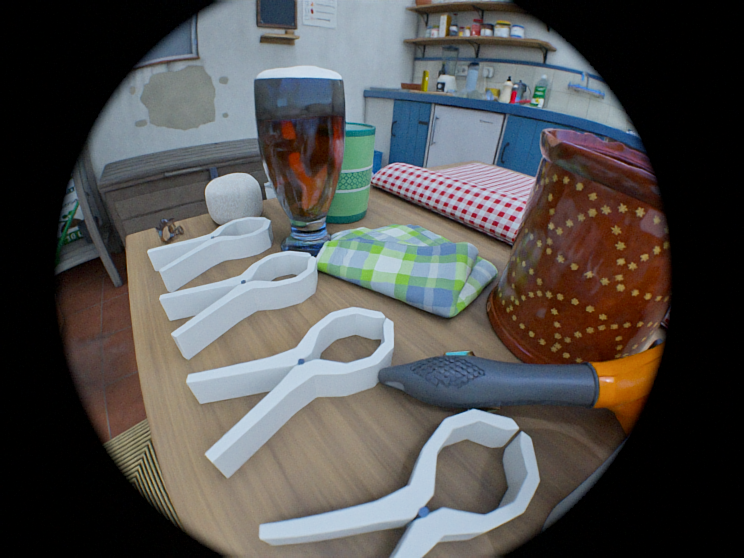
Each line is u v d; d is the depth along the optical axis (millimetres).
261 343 183
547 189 143
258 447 127
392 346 159
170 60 1321
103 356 973
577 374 119
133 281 230
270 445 130
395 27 2147
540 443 133
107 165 1298
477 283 231
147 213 1246
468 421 123
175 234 306
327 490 115
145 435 373
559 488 112
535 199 157
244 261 264
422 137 2022
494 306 208
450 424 122
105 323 1120
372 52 2148
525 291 169
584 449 127
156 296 215
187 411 140
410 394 146
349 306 218
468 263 228
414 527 88
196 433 130
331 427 140
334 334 184
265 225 282
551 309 153
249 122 1839
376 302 223
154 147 1529
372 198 426
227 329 191
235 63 1587
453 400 131
